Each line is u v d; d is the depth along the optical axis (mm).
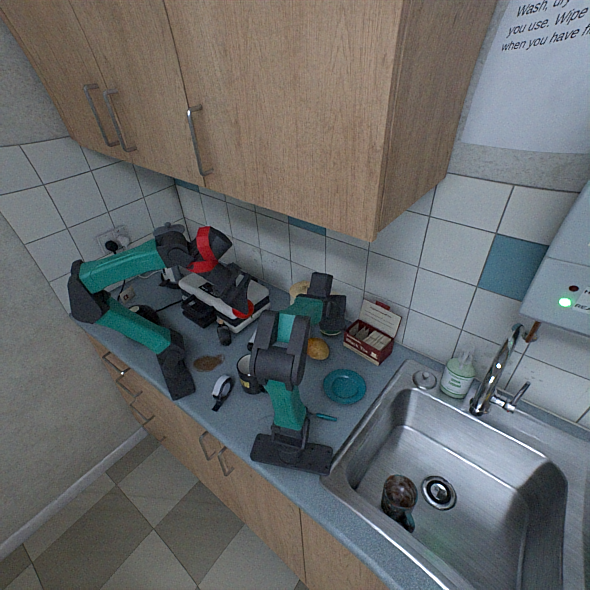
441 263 956
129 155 1025
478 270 904
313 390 1079
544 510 909
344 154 598
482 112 736
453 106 702
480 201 815
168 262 874
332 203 666
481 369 1058
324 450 924
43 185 1186
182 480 1802
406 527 925
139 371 1176
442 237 916
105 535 1652
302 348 640
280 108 629
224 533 1618
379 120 534
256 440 953
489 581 884
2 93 1074
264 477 914
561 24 642
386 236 1017
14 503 1583
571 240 596
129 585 1524
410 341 1173
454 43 598
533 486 963
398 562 757
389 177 605
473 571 893
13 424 1428
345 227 676
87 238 1347
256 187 770
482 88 719
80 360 1526
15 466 1510
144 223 1501
